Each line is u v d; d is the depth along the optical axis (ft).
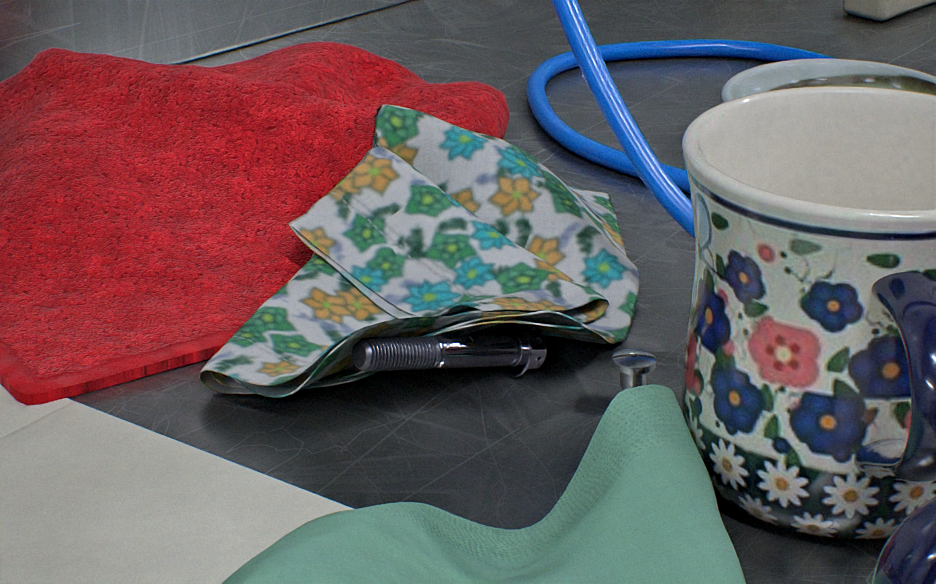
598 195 2.479
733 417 1.743
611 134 2.697
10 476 1.860
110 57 2.549
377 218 2.221
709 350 1.757
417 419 1.968
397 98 2.599
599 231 2.266
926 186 1.863
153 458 1.893
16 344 2.082
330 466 1.883
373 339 1.933
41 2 2.739
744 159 1.846
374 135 2.316
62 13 2.769
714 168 1.681
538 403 1.999
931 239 1.609
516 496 1.835
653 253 2.338
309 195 2.337
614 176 2.558
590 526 1.670
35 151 2.405
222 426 1.952
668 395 1.803
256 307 2.164
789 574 1.720
